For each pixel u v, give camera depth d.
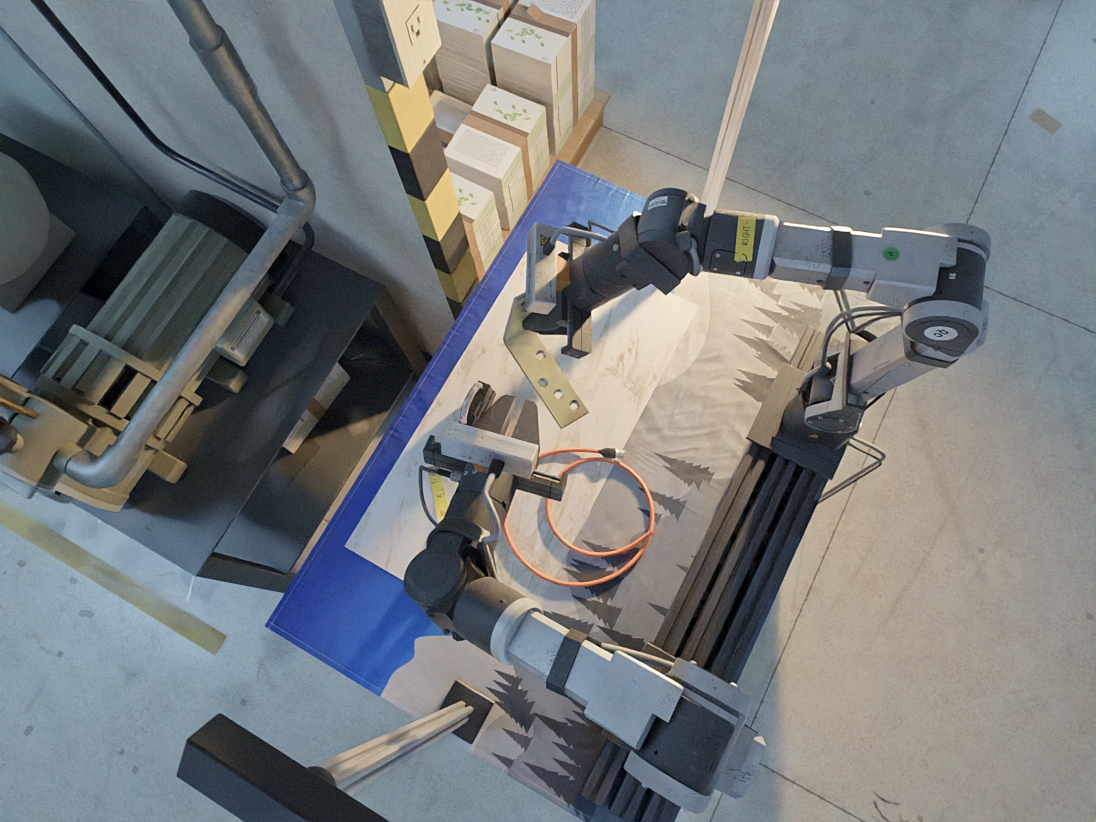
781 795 1.597
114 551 1.807
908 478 1.788
